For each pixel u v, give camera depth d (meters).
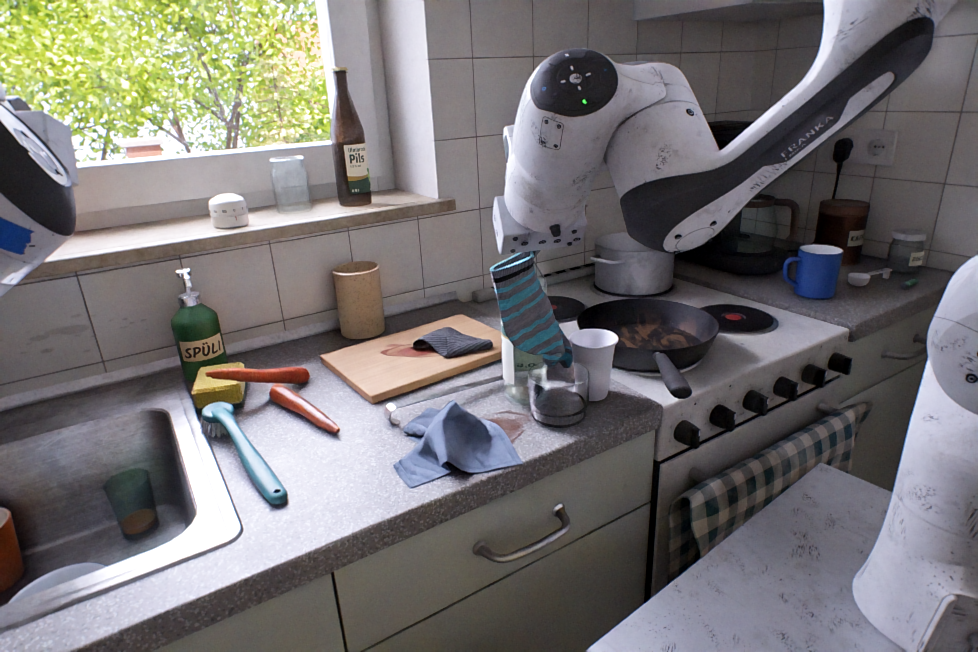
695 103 0.549
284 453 0.806
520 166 0.573
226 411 0.841
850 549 0.743
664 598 0.686
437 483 0.730
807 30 1.516
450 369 0.989
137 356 1.044
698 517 0.900
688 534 0.971
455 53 1.191
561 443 0.798
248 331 1.133
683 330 1.122
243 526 0.673
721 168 0.496
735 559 0.736
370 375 0.977
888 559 0.628
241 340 1.131
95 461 0.921
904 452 0.609
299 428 0.864
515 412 0.878
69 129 0.524
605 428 0.829
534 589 0.864
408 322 1.235
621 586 0.980
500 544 0.798
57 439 0.888
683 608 0.672
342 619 0.694
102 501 0.939
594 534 0.901
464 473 0.746
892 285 1.308
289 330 1.174
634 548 0.968
